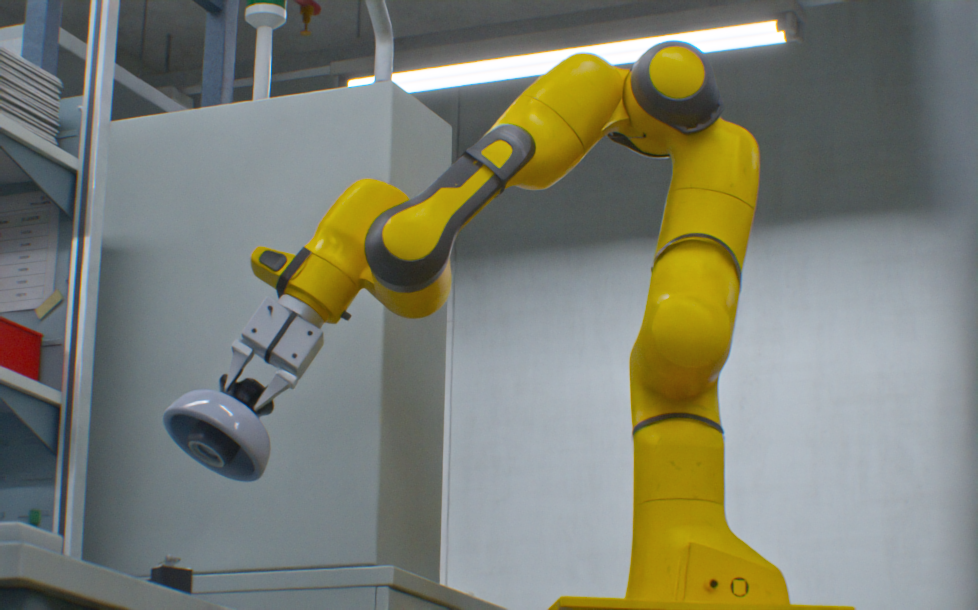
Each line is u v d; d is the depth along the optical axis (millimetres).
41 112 3323
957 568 6597
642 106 2995
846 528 6757
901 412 6781
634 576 2884
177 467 3288
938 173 6922
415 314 2984
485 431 7289
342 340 3235
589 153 7394
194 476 3273
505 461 7236
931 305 6827
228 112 3407
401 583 3135
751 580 2862
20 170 3338
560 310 7294
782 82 7196
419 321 3318
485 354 7357
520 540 7149
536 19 6021
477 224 7485
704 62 2984
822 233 7019
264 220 3335
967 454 276
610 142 7375
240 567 3208
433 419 3330
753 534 6864
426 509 3283
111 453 3337
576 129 3008
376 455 3170
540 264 7362
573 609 2727
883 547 6699
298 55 6280
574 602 2712
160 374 3338
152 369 3345
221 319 3321
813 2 5760
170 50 7759
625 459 7083
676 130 2994
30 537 2455
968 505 274
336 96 3341
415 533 3244
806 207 7060
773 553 6824
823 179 7062
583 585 7031
